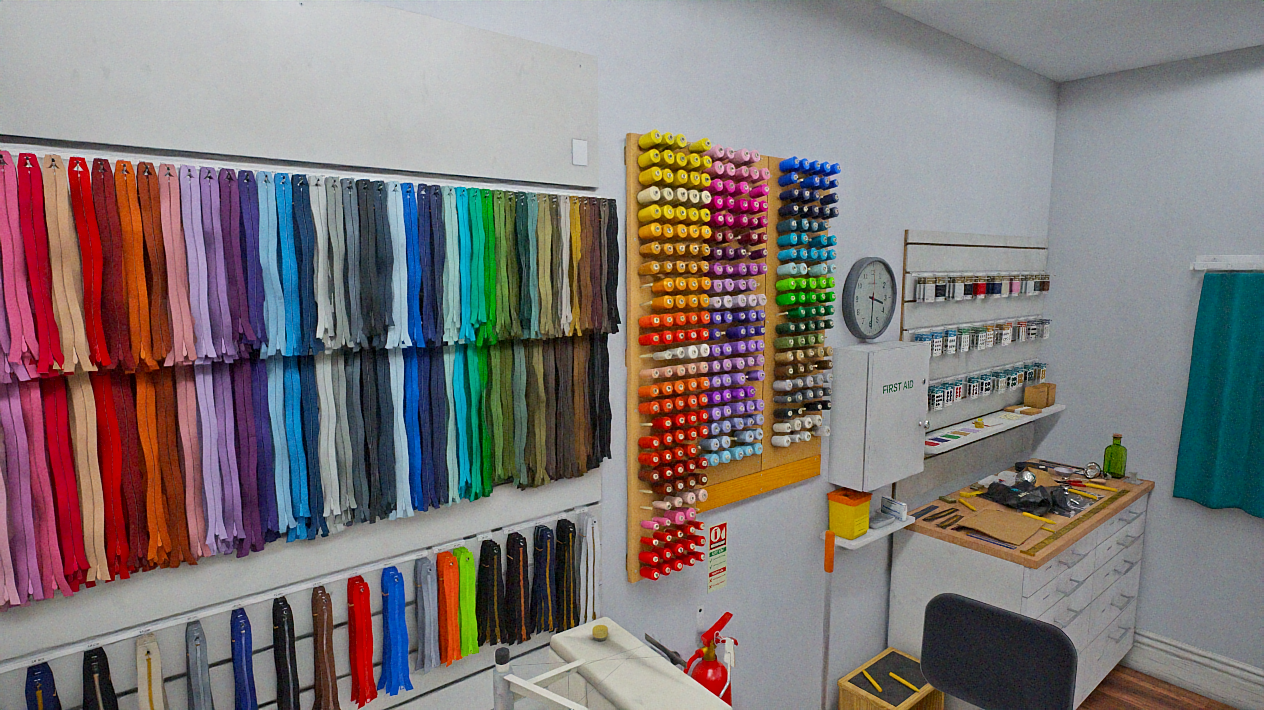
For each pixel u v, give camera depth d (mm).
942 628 1995
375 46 1238
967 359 2851
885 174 2357
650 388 1646
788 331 1985
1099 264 3133
